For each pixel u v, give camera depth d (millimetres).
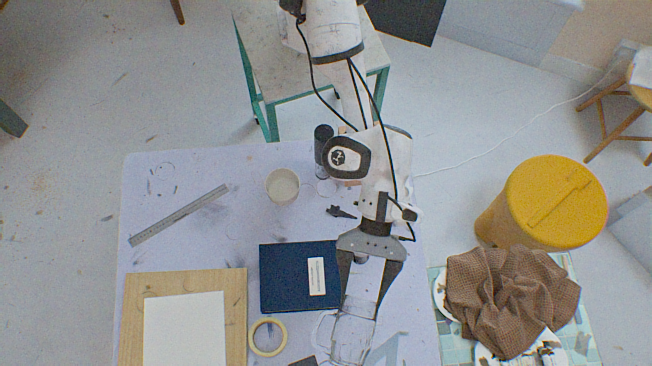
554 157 2050
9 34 2729
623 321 2219
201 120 2554
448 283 1546
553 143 2514
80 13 2778
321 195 1625
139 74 2646
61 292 2256
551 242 1929
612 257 2317
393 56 2688
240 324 1474
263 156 1672
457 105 2587
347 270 1135
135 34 2732
